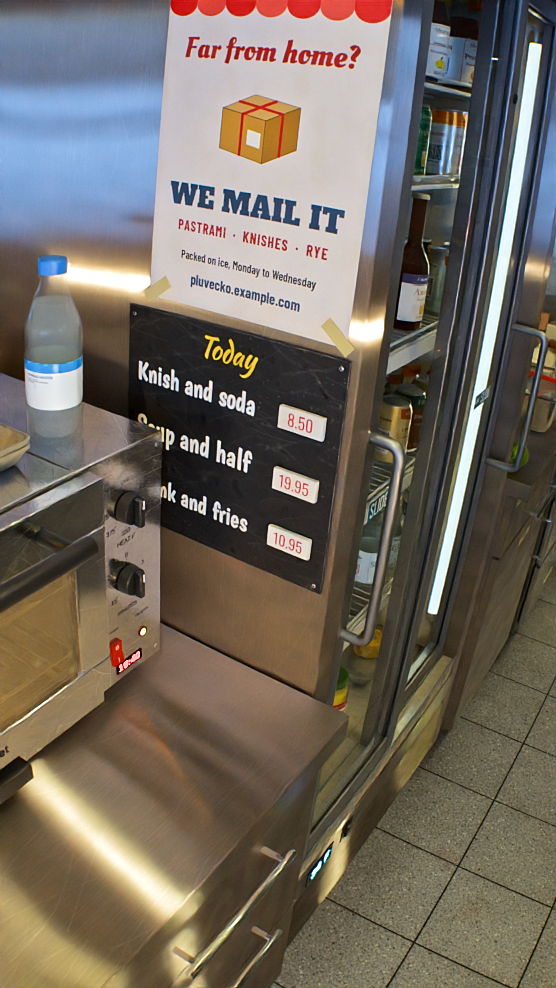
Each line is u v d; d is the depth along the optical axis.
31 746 0.846
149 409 1.033
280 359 0.895
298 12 0.724
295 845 1.149
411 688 1.779
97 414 0.953
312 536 0.964
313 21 0.720
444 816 1.988
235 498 1.008
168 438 1.033
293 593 1.021
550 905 1.732
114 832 0.831
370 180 0.761
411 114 0.772
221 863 0.811
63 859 0.788
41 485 0.784
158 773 0.919
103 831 0.830
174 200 0.894
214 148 0.839
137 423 0.939
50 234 1.023
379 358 0.902
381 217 0.776
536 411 1.978
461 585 1.848
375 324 0.847
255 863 1.011
